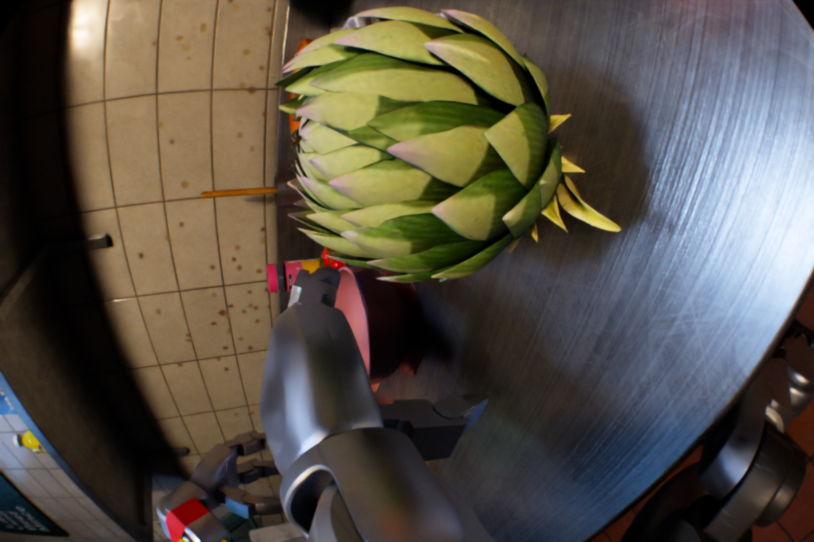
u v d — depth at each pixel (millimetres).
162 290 632
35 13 230
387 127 79
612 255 146
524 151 89
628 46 114
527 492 211
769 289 82
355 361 152
